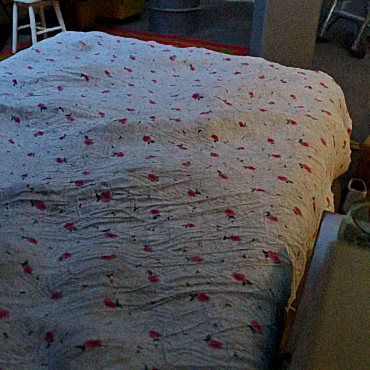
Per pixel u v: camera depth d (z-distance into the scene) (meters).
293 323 0.564
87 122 1.180
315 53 3.153
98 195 0.879
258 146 1.118
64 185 0.886
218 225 0.857
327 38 3.561
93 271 0.689
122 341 0.574
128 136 1.073
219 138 1.121
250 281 0.735
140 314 0.659
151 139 1.075
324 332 0.177
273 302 0.741
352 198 1.482
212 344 0.606
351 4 5.126
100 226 0.829
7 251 0.708
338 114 1.444
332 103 1.438
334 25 4.013
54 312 0.636
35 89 1.324
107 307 0.643
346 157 1.386
